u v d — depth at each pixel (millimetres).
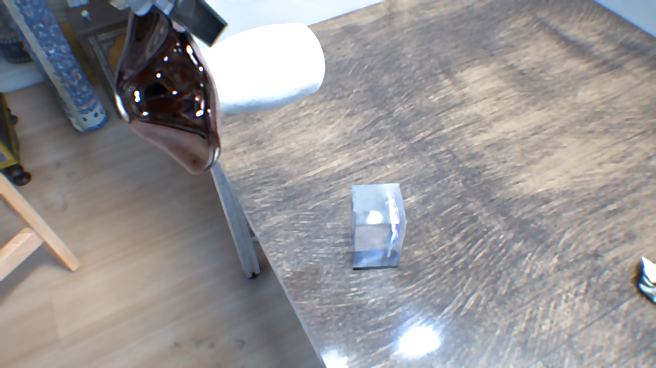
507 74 880
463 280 632
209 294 1485
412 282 632
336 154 772
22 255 1360
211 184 1749
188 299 1477
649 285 611
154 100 402
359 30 974
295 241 674
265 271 1529
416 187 727
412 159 762
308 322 602
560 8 1002
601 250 655
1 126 1714
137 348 1389
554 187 721
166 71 391
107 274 1536
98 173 1794
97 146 1878
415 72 890
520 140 781
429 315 604
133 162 1823
